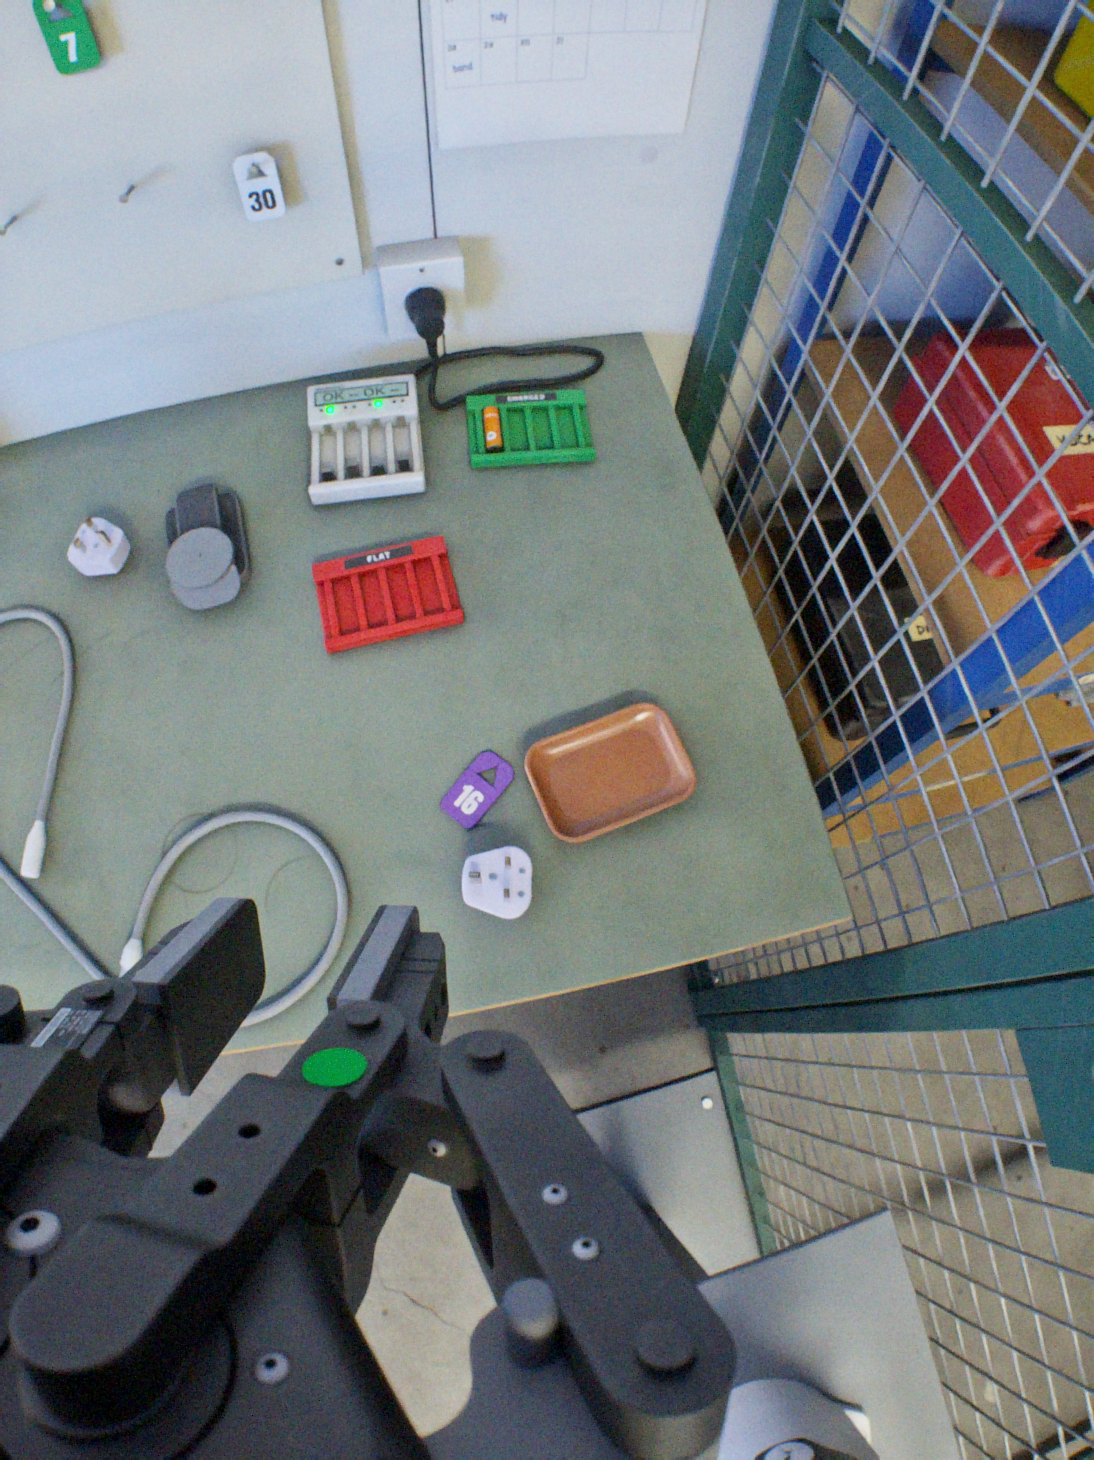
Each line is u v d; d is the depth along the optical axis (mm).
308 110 507
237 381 752
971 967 519
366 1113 92
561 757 611
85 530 662
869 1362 539
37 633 648
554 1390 58
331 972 548
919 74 526
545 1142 82
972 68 354
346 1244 84
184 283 619
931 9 457
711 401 862
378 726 623
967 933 521
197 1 413
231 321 683
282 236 603
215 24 431
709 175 640
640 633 661
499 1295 81
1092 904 391
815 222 561
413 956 135
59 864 570
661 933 566
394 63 499
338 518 699
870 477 584
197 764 606
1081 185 395
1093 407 341
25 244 537
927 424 714
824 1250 580
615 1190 74
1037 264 353
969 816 528
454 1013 543
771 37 509
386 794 601
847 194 637
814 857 590
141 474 717
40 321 607
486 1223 92
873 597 973
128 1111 108
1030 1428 476
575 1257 66
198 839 582
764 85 541
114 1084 106
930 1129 1293
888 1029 666
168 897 564
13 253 540
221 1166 71
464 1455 52
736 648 658
